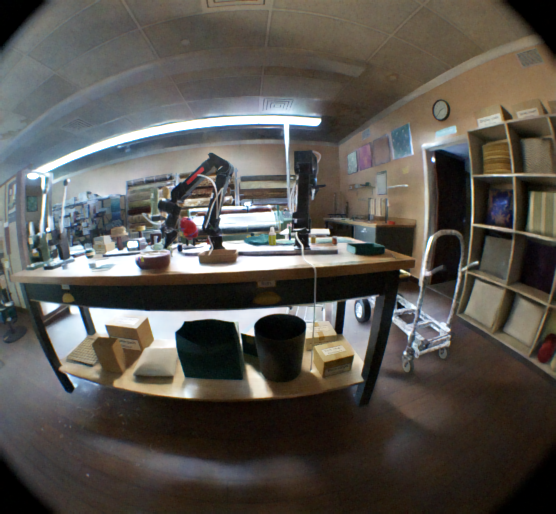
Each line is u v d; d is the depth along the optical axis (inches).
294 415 37.43
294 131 173.14
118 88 63.13
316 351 42.09
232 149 196.58
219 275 25.77
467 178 100.36
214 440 30.07
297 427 34.05
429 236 99.30
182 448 26.68
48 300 25.12
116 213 169.50
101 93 60.46
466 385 32.53
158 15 29.76
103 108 78.02
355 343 62.82
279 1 33.46
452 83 53.08
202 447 27.88
